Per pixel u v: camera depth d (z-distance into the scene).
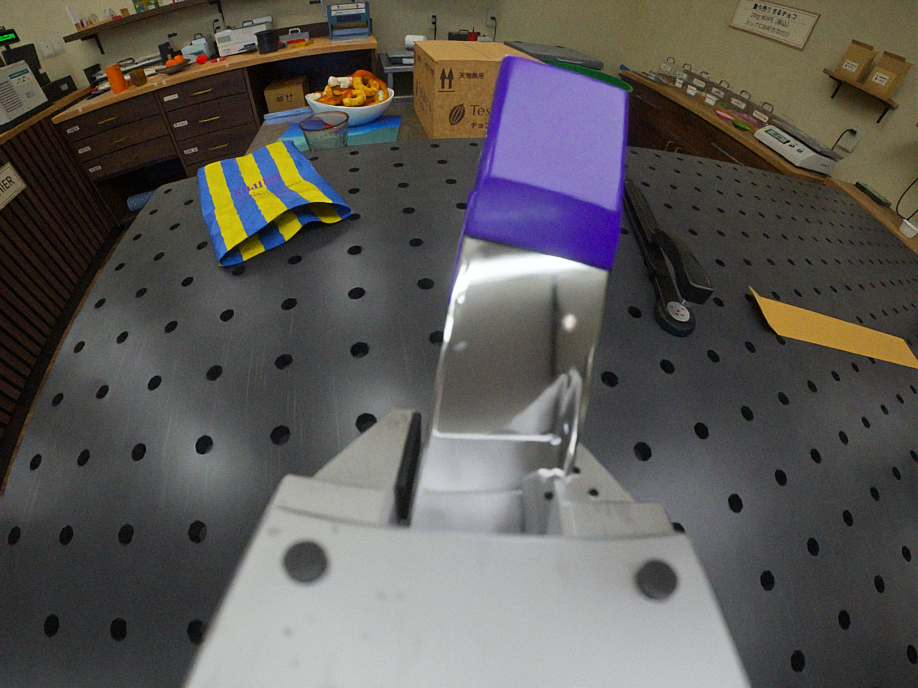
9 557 0.118
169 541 0.146
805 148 0.970
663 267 0.286
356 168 0.375
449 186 0.353
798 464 0.189
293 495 0.063
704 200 0.402
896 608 0.124
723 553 0.158
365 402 0.205
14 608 0.104
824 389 0.229
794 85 1.102
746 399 0.220
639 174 0.420
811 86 1.028
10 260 0.955
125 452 0.170
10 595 0.107
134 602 0.123
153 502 0.156
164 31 1.344
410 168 0.375
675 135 1.490
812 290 0.314
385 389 0.211
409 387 0.213
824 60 0.925
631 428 0.204
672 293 0.267
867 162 0.915
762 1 1.053
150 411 0.188
